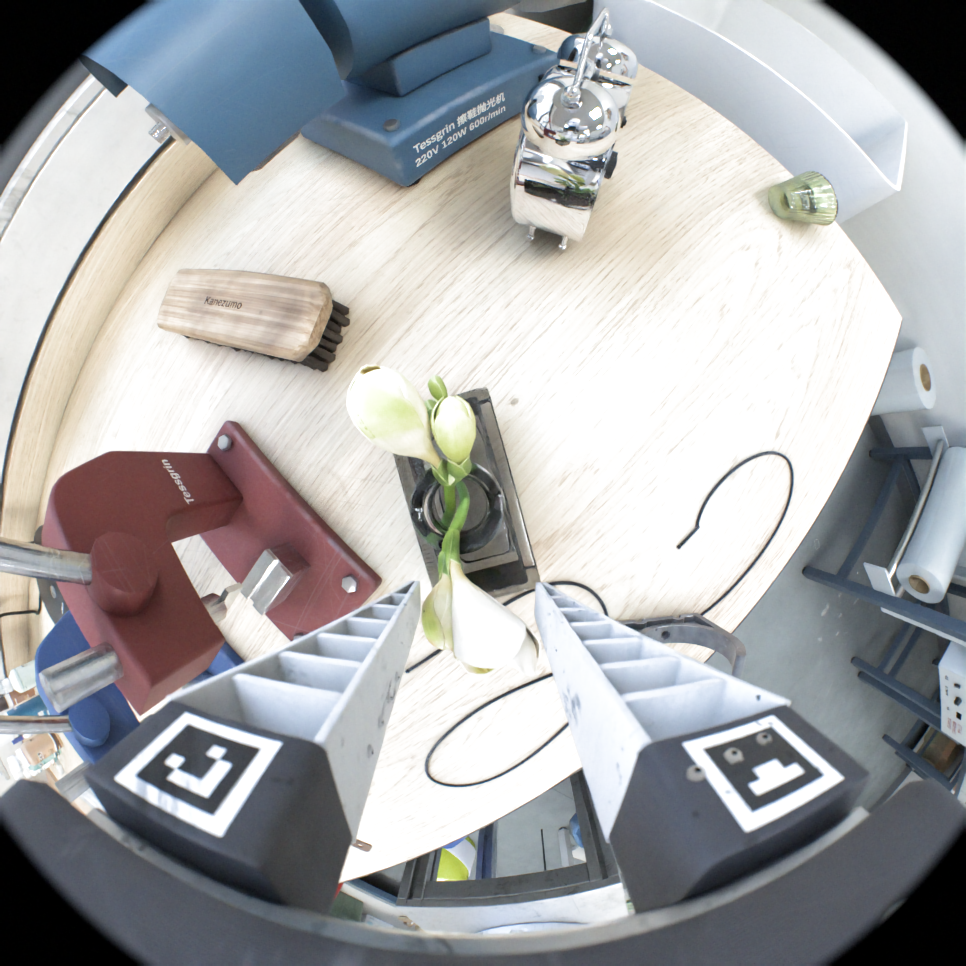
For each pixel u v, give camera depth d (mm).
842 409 223
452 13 100
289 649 68
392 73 141
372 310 236
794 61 207
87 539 95
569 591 241
